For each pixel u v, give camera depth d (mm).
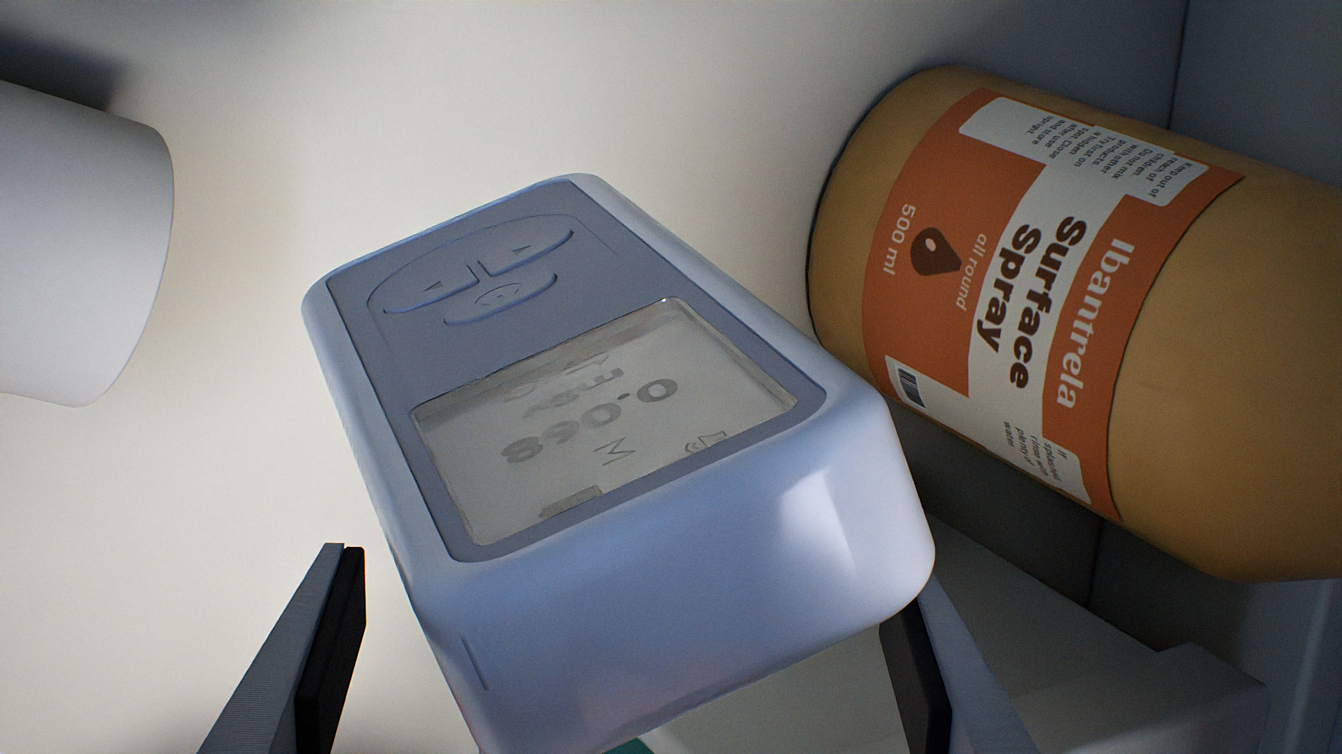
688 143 432
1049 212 398
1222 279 360
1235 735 392
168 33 363
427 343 225
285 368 399
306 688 165
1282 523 354
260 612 415
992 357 405
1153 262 373
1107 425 379
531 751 167
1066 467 395
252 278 389
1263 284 355
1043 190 402
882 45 451
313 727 165
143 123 366
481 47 398
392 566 429
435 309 236
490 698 166
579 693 165
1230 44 485
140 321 324
